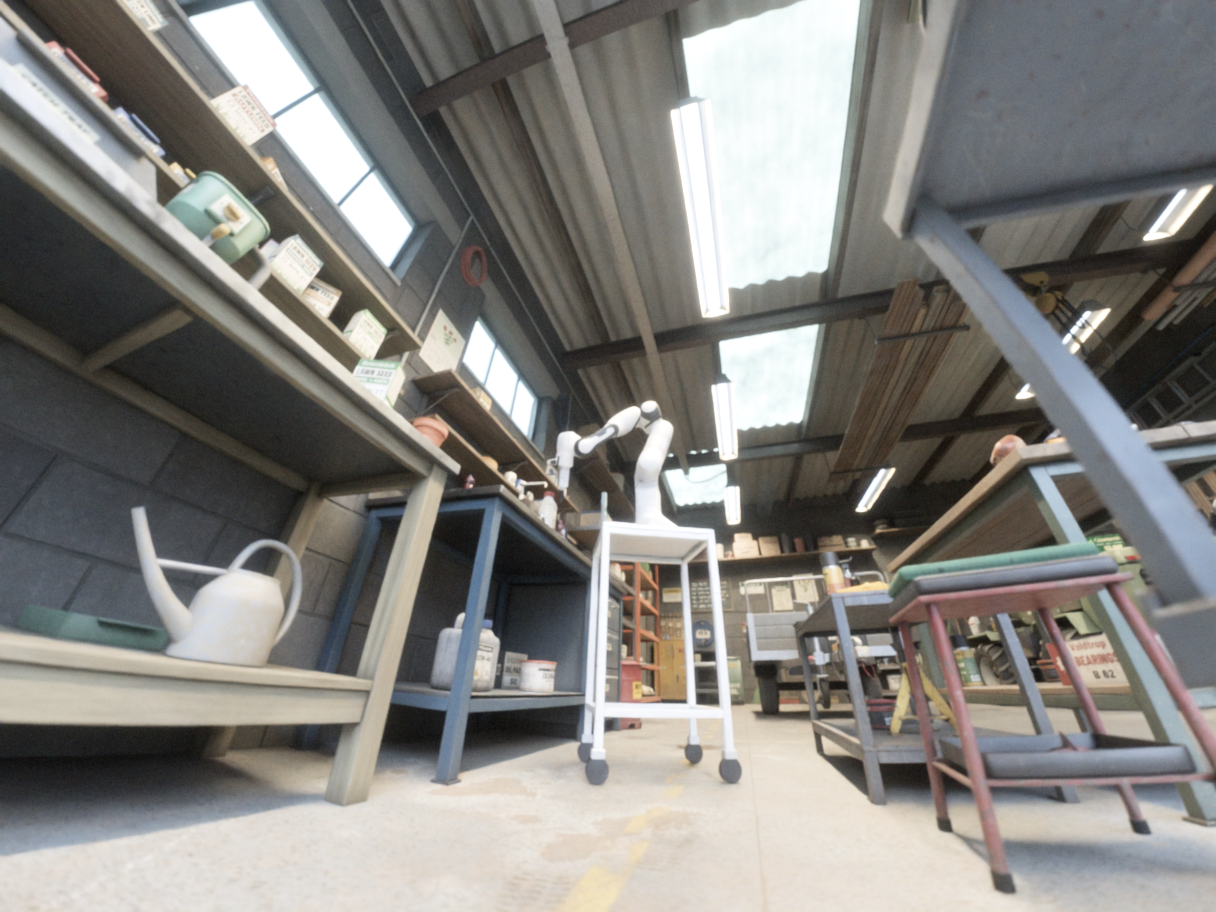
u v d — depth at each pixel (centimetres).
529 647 219.3
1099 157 37.5
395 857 52.5
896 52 202.1
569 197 290.0
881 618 145.5
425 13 201.3
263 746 104.6
